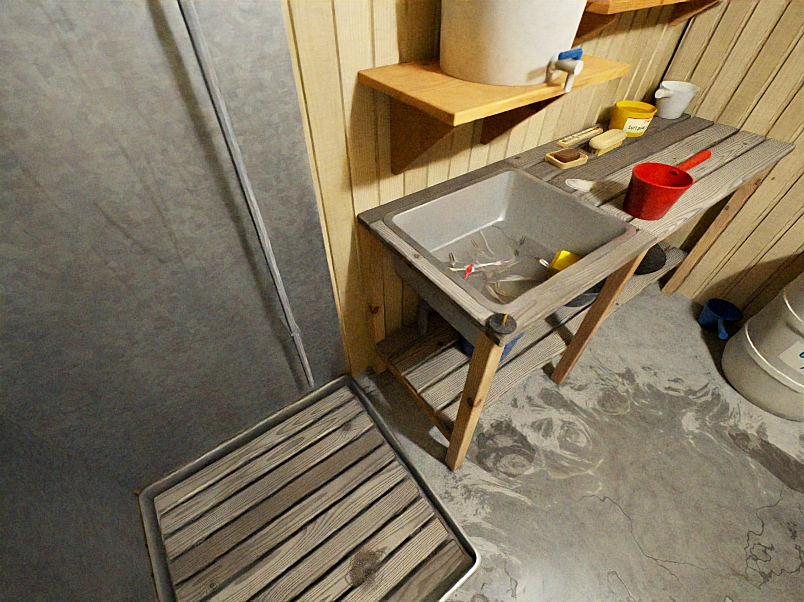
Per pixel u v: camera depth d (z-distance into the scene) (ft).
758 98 4.350
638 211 3.109
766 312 4.367
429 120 2.486
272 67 2.157
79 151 1.873
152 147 2.045
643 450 4.207
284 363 3.855
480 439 4.294
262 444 4.083
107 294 2.377
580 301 4.606
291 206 2.786
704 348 5.224
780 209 4.588
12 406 2.448
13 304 2.103
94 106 1.805
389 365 4.287
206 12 1.841
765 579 3.378
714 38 4.423
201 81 1.997
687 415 4.509
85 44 1.664
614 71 2.514
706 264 5.518
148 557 3.338
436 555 3.367
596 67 2.540
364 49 2.423
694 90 4.675
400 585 3.312
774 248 4.795
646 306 5.799
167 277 2.545
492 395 3.888
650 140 4.307
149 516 3.555
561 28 2.065
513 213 3.960
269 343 3.540
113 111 1.858
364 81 2.455
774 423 4.438
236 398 3.738
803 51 3.913
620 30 3.859
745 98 4.424
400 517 3.582
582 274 2.650
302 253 3.119
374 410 4.284
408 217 3.258
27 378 2.396
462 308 2.445
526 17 1.975
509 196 3.915
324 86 2.414
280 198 2.692
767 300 5.092
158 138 2.037
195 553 3.374
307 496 3.826
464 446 3.611
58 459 2.771
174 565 3.311
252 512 3.611
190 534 3.479
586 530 3.649
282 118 2.363
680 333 5.416
